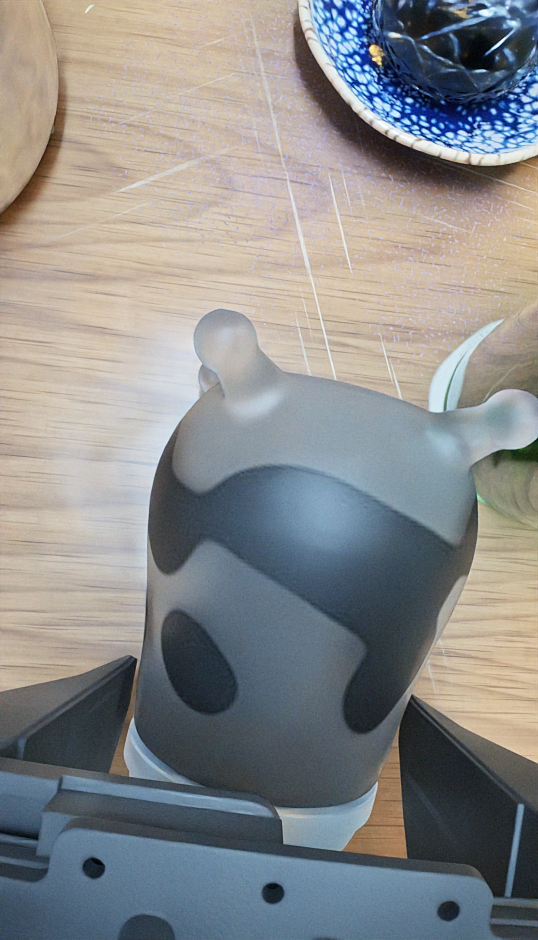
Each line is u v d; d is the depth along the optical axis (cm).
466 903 7.3
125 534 20.3
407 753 15.7
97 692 13.3
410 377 22.3
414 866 7.5
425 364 22.4
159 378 21.0
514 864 9.9
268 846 7.5
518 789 10.5
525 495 19.2
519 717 21.5
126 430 20.6
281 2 23.2
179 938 7.1
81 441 20.4
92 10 22.1
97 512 20.2
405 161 23.2
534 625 22.0
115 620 19.9
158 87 22.1
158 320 21.2
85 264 21.1
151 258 21.4
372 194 22.9
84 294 20.9
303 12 20.6
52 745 11.0
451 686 21.3
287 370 21.7
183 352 21.2
